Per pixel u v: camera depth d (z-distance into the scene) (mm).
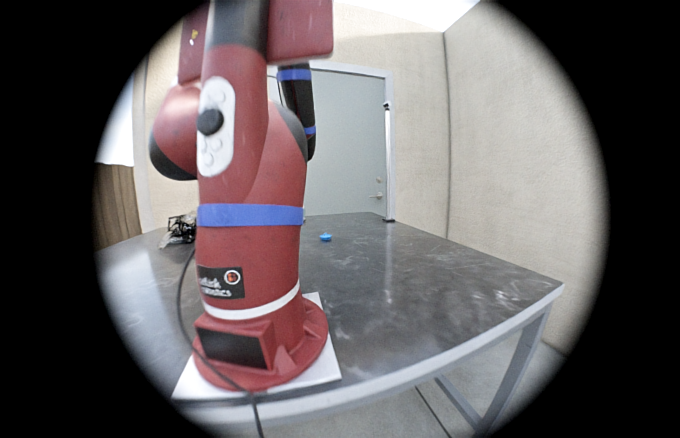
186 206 1261
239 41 172
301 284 448
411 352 245
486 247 1522
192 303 347
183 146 245
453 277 450
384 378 211
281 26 206
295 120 270
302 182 254
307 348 238
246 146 191
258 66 195
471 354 279
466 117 1582
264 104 213
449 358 244
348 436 659
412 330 288
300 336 249
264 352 191
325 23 206
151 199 1169
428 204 1860
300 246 733
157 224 1208
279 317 220
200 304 347
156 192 1174
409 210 1806
